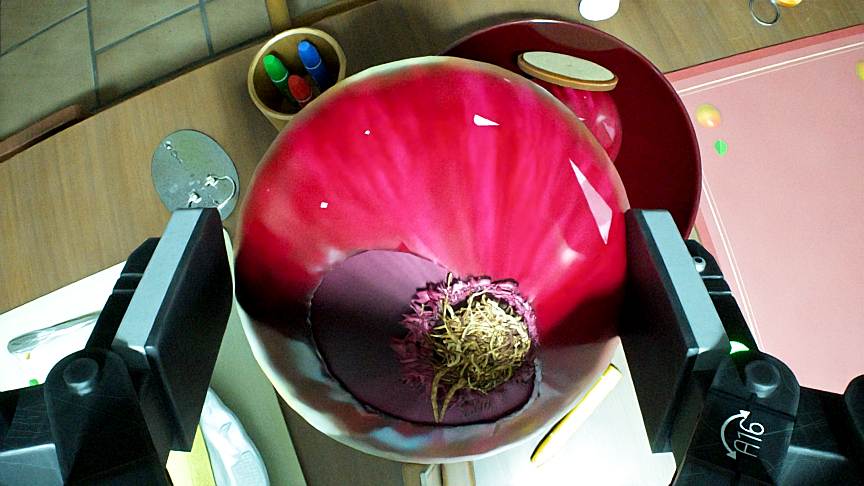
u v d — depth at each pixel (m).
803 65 0.496
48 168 0.547
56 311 0.519
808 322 0.463
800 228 0.475
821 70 0.494
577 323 0.108
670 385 0.095
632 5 0.523
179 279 0.099
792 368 0.459
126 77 1.389
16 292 0.531
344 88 0.119
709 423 0.076
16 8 1.468
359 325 0.104
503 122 0.109
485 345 0.098
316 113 0.118
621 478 0.464
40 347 0.515
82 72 1.406
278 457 0.483
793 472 0.080
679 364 0.091
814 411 0.083
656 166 0.448
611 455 0.468
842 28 0.504
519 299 0.100
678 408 0.095
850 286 0.464
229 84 0.542
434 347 0.098
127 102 0.549
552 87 0.412
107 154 0.543
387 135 0.107
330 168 0.107
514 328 0.098
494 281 0.100
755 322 0.468
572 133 0.116
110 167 0.541
